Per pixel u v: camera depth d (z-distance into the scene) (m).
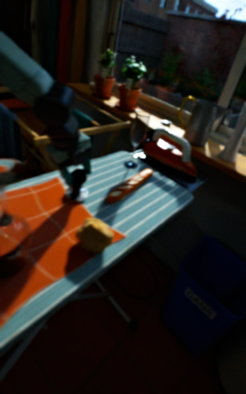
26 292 0.397
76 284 0.428
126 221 0.600
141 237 0.564
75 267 0.457
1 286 0.397
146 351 1.074
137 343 1.094
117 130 1.135
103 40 1.475
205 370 1.057
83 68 1.656
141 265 1.473
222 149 0.952
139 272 1.426
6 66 0.376
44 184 0.659
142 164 0.888
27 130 0.839
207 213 1.224
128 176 0.792
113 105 1.282
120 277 1.371
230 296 1.182
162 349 1.094
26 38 1.802
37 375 0.925
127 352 1.055
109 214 0.609
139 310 1.228
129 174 0.804
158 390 0.962
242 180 0.857
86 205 0.621
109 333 1.106
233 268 1.140
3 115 0.946
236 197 1.093
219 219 1.183
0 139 1.052
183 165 0.871
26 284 0.409
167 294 1.339
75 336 1.067
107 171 0.791
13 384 0.889
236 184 1.078
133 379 0.976
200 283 1.295
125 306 1.231
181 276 0.999
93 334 1.089
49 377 0.928
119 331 1.122
